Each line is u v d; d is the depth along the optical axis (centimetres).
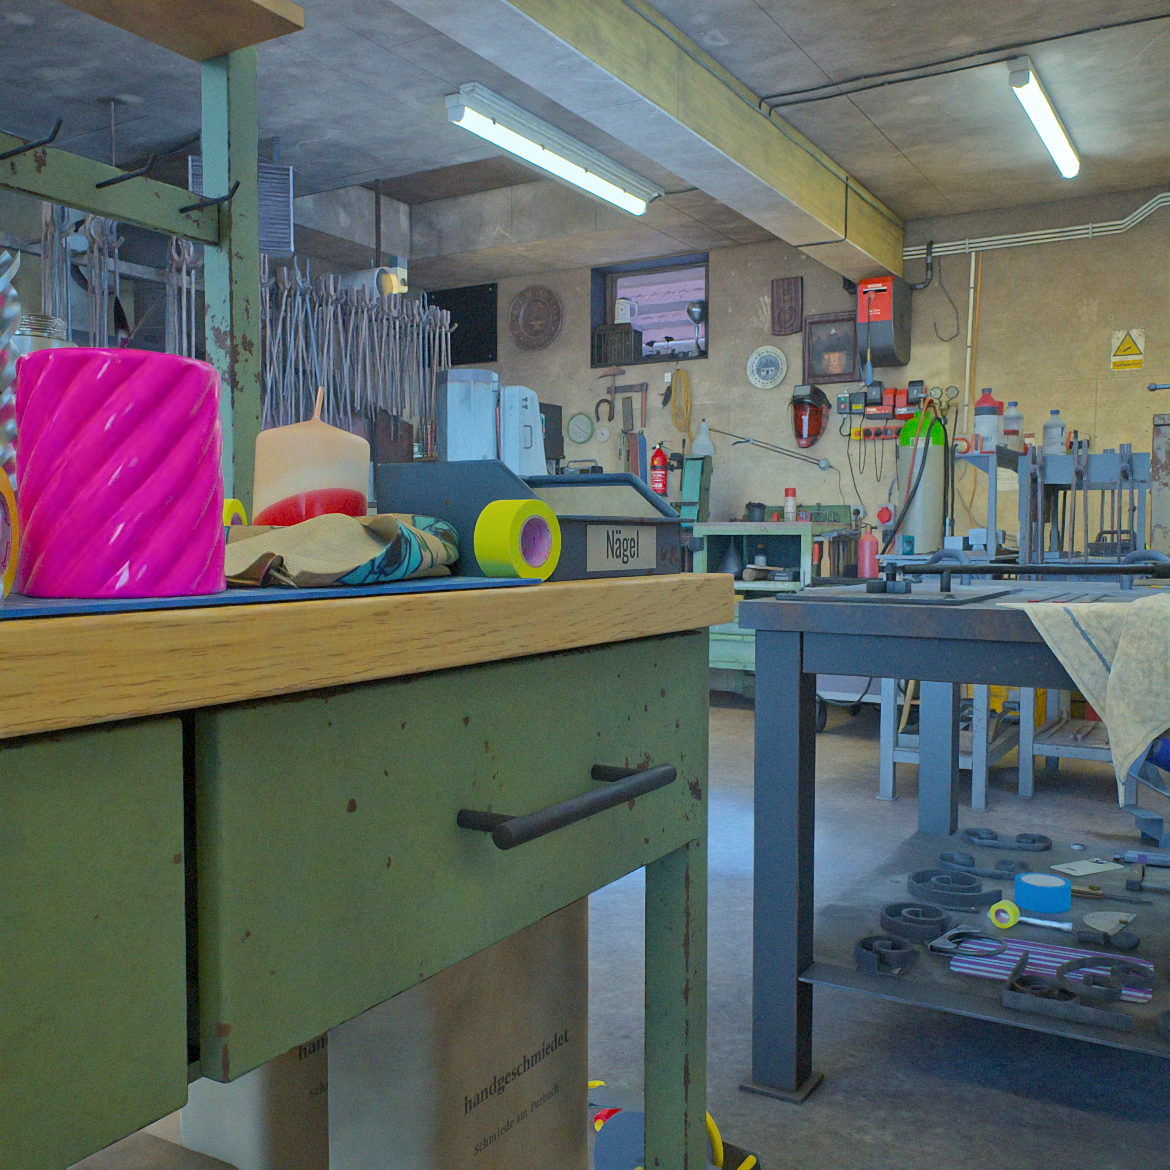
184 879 41.8
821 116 466.0
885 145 500.5
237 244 100.7
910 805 395.1
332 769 48.2
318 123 474.5
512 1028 75.5
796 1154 172.0
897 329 594.7
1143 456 379.2
